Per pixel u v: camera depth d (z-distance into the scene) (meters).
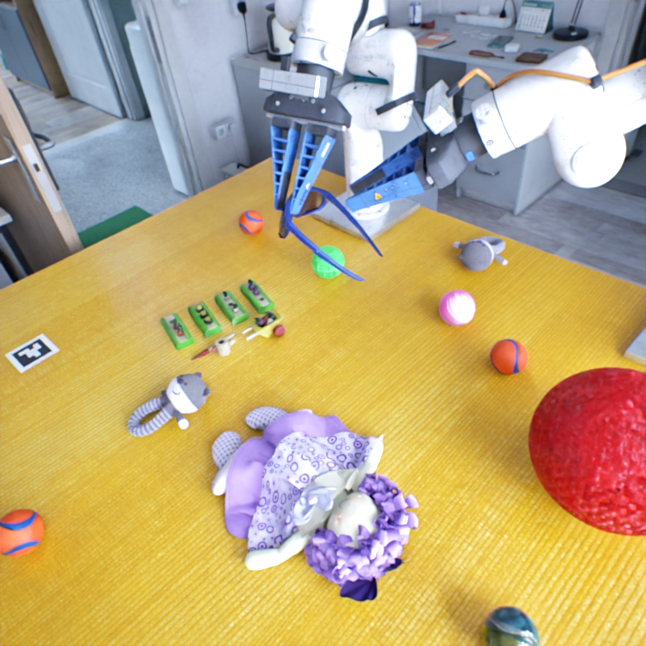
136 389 1.033
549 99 0.612
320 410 0.951
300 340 1.091
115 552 0.793
